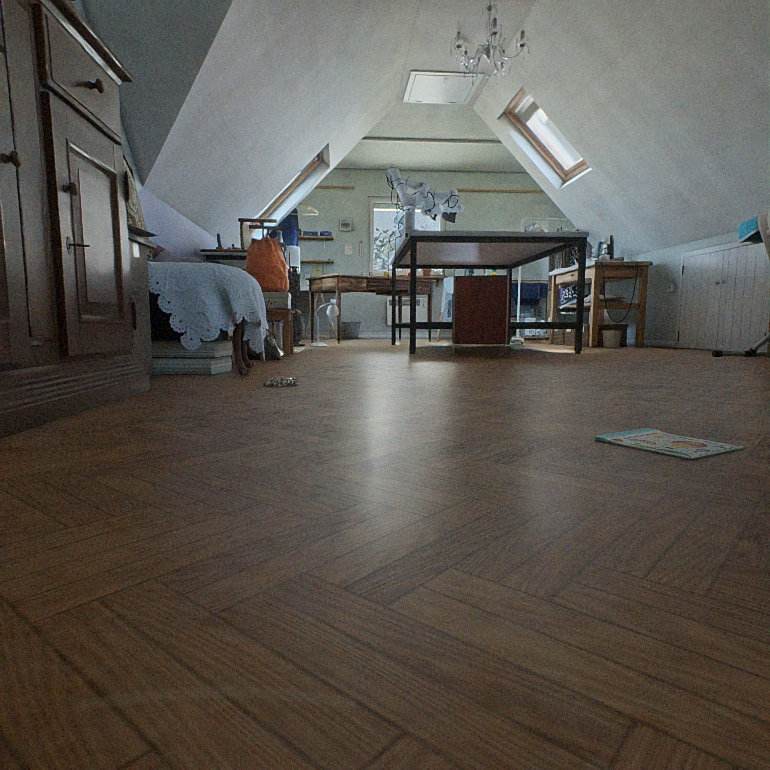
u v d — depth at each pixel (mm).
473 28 4380
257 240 3600
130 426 1118
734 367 2722
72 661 342
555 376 2232
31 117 1167
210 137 3049
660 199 4633
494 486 705
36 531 554
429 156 7620
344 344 5929
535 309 8591
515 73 4866
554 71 4443
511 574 457
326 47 3344
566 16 3906
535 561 482
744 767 263
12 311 1065
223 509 616
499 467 799
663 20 3338
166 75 2474
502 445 946
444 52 4753
